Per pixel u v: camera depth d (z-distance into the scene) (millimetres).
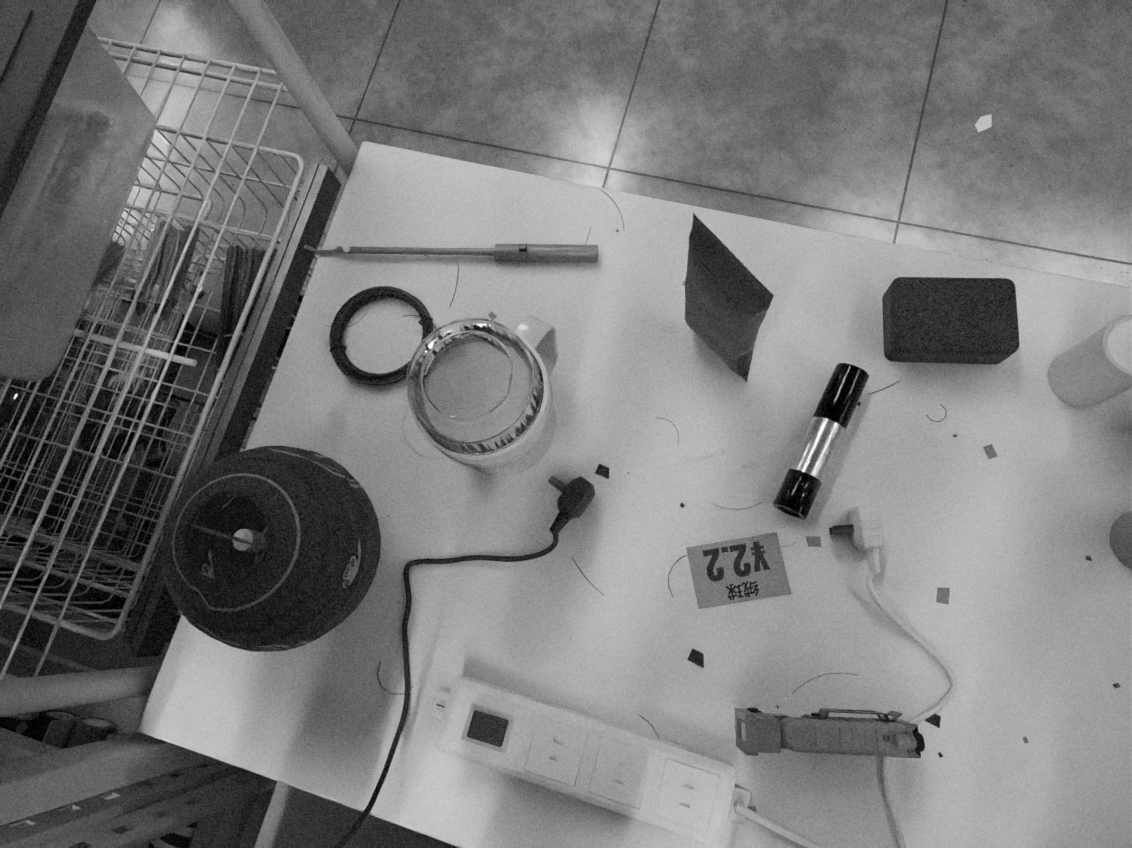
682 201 1658
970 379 663
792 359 685
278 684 668
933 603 622
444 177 773
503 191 761
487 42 1818
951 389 662
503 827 619
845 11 1724
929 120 1636
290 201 809
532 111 1757
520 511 680
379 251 750
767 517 654
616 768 590
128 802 709
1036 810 579
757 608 637
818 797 598
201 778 821
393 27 1860
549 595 659
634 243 731
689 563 651
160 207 1811
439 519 687
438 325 734
